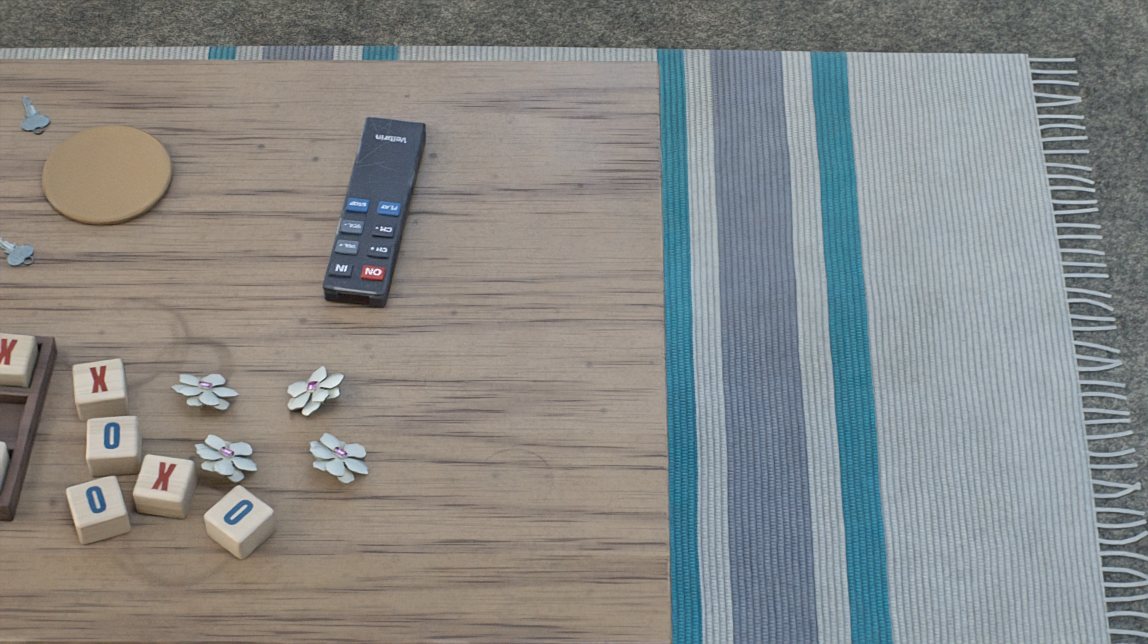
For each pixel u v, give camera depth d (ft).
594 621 6.051
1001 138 8.857
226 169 6.882
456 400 6.431
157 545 6.173
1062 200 8.706
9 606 6.070
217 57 9.071
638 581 6.117
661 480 6.290
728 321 8.380
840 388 8.221
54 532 6.194
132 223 6.769
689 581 7.788
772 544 7.868
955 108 8.939
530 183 6.856
